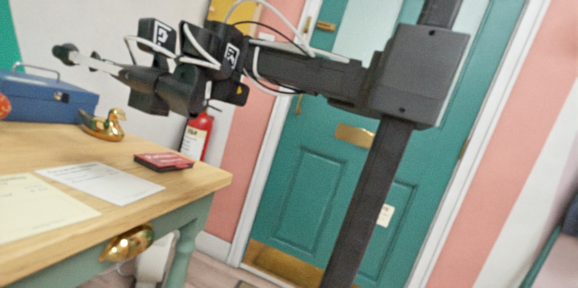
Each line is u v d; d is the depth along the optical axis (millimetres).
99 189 386
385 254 1317
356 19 1272
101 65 390
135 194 405
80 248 296
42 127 573
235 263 1492
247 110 1420
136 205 378
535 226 1136
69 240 279
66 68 822
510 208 1154
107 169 462
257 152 1424
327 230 1366
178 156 624
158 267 1076
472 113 1166
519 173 1136
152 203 399
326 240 1371
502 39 1118
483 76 1145
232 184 1475
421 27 270
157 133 1319
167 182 494
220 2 1318
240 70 405
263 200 1441
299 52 368
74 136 581
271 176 1419
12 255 231
